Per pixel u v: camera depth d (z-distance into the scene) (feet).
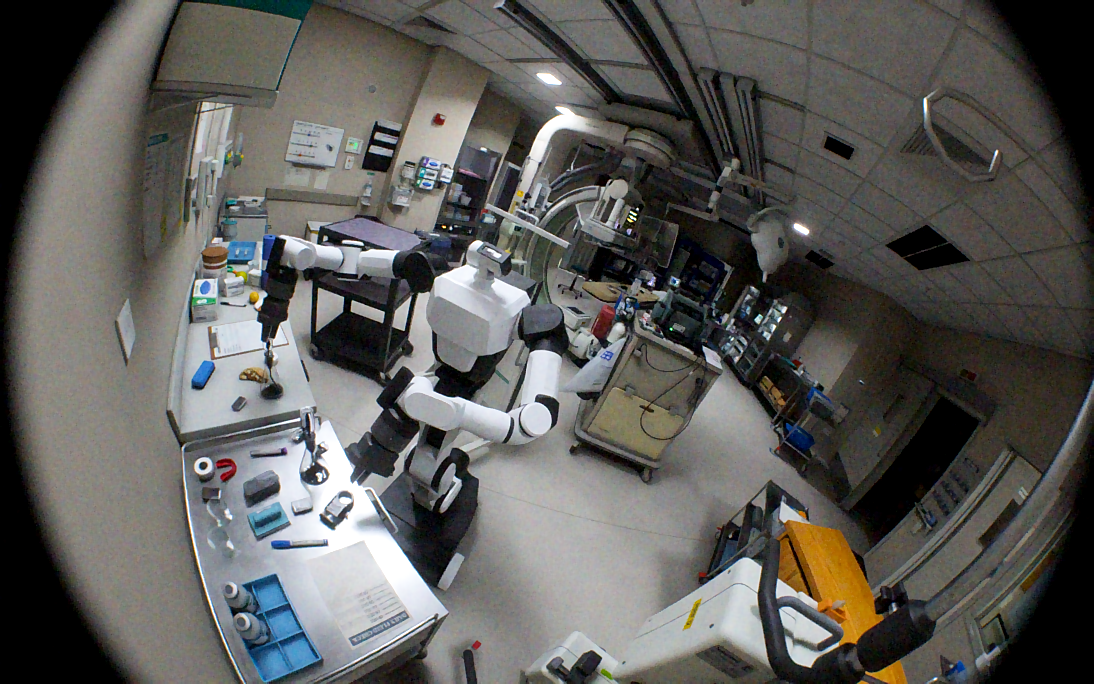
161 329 1.421
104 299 0.516
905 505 10.546
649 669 0.757
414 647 2.142
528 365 2.694
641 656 0.854
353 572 1.537
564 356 12.853
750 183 7.382
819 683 0.288
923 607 0.222
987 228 2.257
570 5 4.517
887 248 7.159
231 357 2.442
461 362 2.978
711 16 3.294
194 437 1.597
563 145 12.155
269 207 7.166
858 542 7.858
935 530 3.865
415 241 6.926
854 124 3.623
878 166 4.152
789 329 17.619
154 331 1.252
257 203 6.240
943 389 6.596
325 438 2.351
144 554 0.416
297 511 1.649
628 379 7.264
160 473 0.929
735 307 29.070
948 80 1.095
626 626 4.179
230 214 5.184
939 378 6.836
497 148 16.145
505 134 15.908
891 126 2.838
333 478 2.080
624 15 3.987
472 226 15.386
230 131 4.287
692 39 4.240
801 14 2.140
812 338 16.740
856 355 12.630
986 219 2.150
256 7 0.705
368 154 9.612
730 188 13.534
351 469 2.243
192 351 2.126
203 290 2.568
